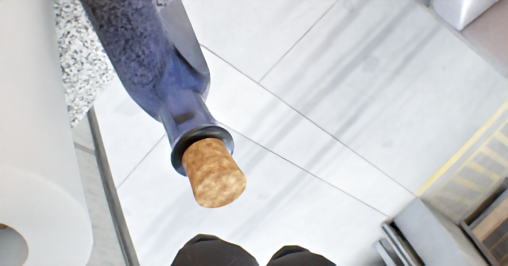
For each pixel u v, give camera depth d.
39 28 0.269
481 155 2.871
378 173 2.449
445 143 2.562
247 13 1.533
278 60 1.710
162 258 2.168
